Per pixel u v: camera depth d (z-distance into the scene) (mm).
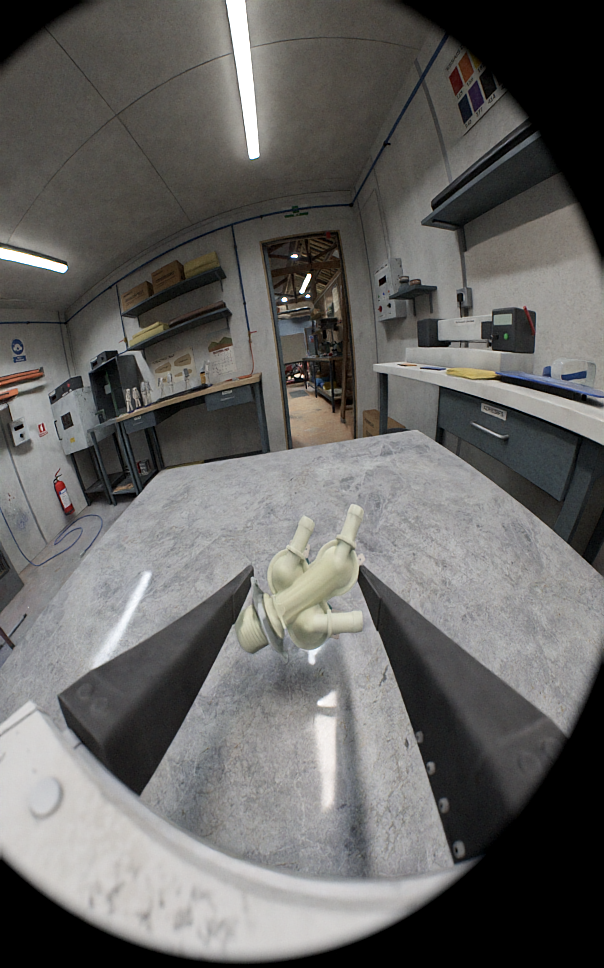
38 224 835
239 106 647
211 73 436
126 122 556
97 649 179
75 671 152
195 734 114
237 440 2528
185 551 313
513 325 302
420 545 205
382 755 74
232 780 85
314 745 95
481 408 361
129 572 289
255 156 1000
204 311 1874
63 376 2314
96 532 1971
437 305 871
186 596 240
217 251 1859
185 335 2207
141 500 498
